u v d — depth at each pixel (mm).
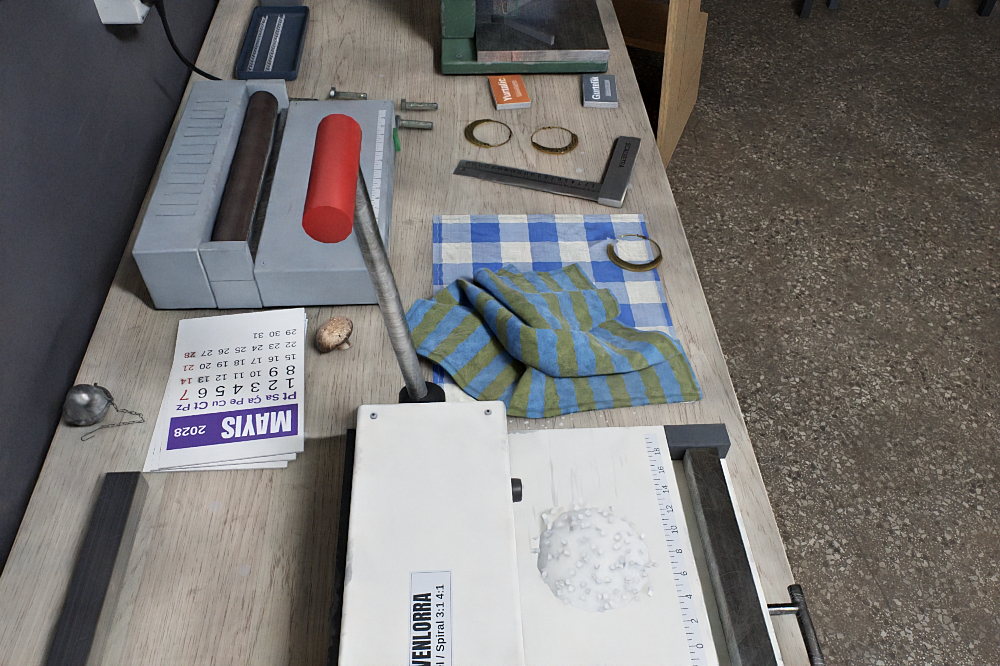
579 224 1102
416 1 1531
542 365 887
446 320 939
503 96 1297
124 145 1137
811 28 3300
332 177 481
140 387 903
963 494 1839
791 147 2737
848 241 2418
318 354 940
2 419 816
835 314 2214
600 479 727
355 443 684
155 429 862
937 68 3104
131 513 771
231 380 902
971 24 3348
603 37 1352
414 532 626
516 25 1358
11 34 852
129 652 707
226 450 840
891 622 1636
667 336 926
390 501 644
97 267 1041
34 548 771
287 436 853
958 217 2504
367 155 1085
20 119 865
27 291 870
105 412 854
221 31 1441
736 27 3294
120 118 1126
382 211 1007
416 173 1174
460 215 1110
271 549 775
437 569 606
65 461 837
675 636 632
